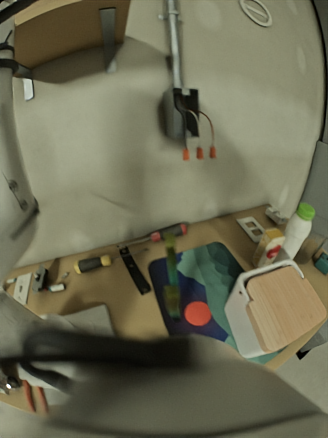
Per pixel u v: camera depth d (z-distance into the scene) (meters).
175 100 0.254
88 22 0.065
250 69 0.247
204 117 0.315
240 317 0.200
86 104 0.221
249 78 0.265
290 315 0.149
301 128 0.402
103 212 0.380
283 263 0.220
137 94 0.244
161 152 0.340
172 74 0.220
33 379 0.090
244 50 0.207
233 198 0.499
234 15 0.126
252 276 0.220
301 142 0.443
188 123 0.306
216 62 0.228
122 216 0.407
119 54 0.174
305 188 0.614
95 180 0.326
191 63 0.223
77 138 0.256
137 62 0.197
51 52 0.099
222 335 0.236
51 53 0.102
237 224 0.484
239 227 0.472
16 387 0.087
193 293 0.312
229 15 0.127
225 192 0.473
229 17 0.132
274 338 0.132
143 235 0.468
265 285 0.192
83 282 0.339
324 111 0.370
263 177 0.488
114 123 0.267
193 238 0.447
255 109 0.327
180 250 0.414
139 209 0.412
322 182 0.506
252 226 0.472
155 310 0.288
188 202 0.451
